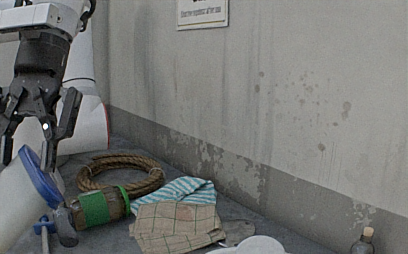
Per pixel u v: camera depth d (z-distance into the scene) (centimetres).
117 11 107.1
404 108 36.5
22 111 33.2
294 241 53.0
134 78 101.8
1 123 32.7
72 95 33.5
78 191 71.5
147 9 88.4
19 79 33.8
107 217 55.5
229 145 68.0
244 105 62.3
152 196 66.7
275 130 56.7
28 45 31.8
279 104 55.0
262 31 55.2
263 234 55.8
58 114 64.9
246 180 65.3
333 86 45.5
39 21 27.8
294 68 51.0
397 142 38.1
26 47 31.7
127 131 113.6
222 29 63.7
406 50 34.6
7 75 95.2
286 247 51.4
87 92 68.4
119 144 109.3
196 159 79.3
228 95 65.7
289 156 55.0
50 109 34.9
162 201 60.9
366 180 43.0
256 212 64.3
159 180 75.4
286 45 51.4
